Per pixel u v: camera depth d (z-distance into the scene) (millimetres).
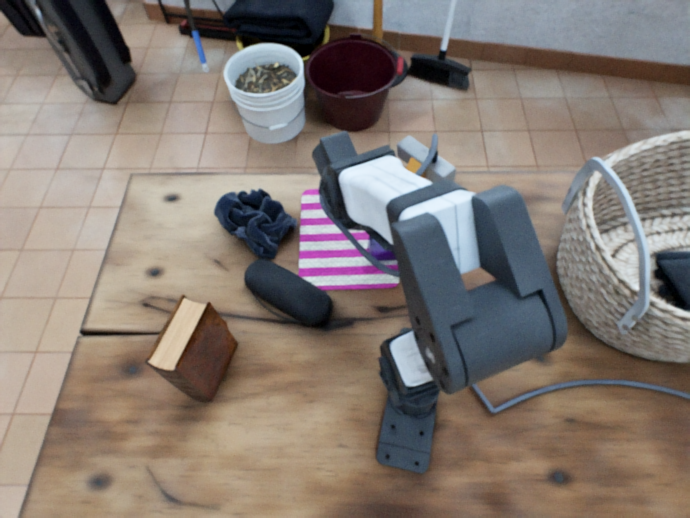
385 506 610
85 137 2051
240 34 2051
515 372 695
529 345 314
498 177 882
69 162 1980
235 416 674
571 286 710
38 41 2407
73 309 1632
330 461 640
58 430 669
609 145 1951
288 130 1965
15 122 2110
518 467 630
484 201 315
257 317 751
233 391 692
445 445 646
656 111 2043
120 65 2108
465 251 347
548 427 655
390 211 355
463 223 337
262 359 715
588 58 2116
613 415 661
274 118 1878
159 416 676
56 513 616
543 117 2042
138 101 2160
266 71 1924
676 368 692
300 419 670
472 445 645
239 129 2052
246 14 1961
